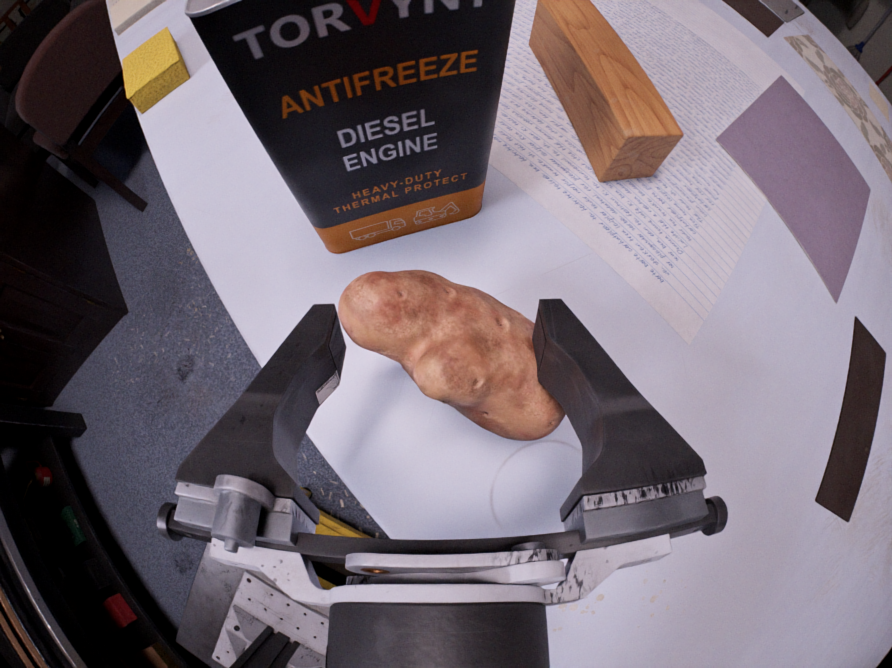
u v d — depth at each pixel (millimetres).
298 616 489
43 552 698
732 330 252
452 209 249
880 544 194
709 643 194
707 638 195
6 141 612
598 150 260
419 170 197
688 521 95
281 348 139
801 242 268
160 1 357
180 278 1123
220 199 273
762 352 248
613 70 234
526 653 65
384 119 153
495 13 111
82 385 1035
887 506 205
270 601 493
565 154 281
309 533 100
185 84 308
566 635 204
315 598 86
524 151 281
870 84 376
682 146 288
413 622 66
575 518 105
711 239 268
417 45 119
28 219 681
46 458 816
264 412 120
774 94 315
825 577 196
